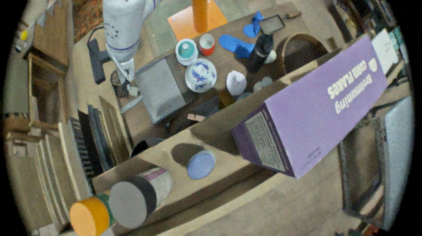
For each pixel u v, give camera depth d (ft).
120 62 1.574
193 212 1.221
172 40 5.847
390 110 3.090
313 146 0.501
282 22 3.082
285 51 3.047
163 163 1.432
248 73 3.001
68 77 5.760
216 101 2.943
